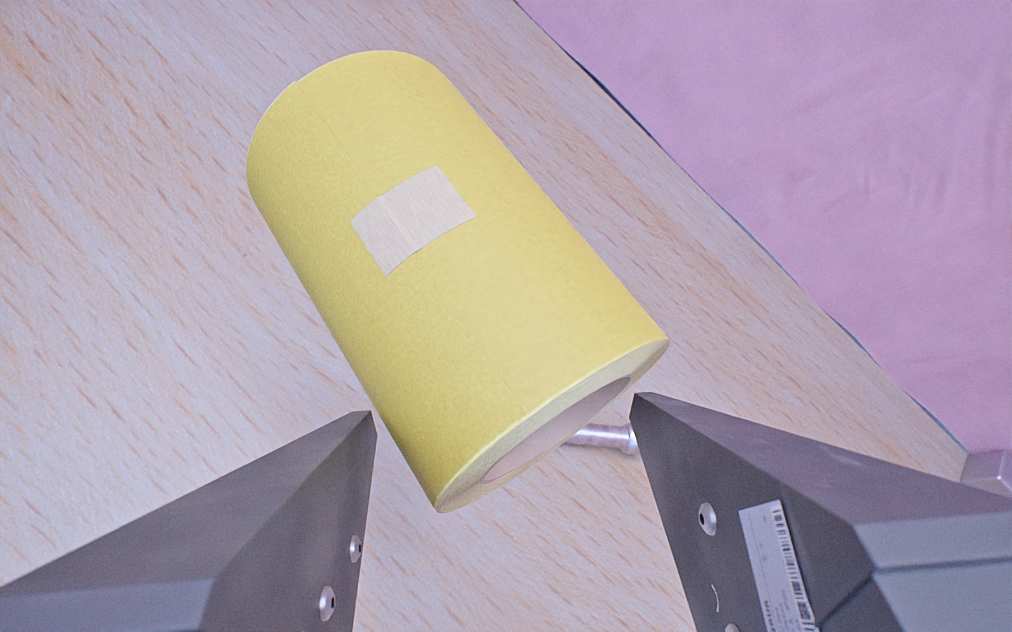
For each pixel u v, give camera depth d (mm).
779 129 475
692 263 519
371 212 135
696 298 505
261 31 440
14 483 289
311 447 112
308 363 363
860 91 420
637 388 448
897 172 441
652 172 543
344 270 138
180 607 57
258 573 71
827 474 81
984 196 411
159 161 375
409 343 127
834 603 68
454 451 121
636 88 540
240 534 71
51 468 297
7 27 370
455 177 139
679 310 493
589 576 380
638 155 544
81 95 372
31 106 358
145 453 314
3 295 316
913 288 492
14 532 282
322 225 142
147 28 406
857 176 463
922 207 444
